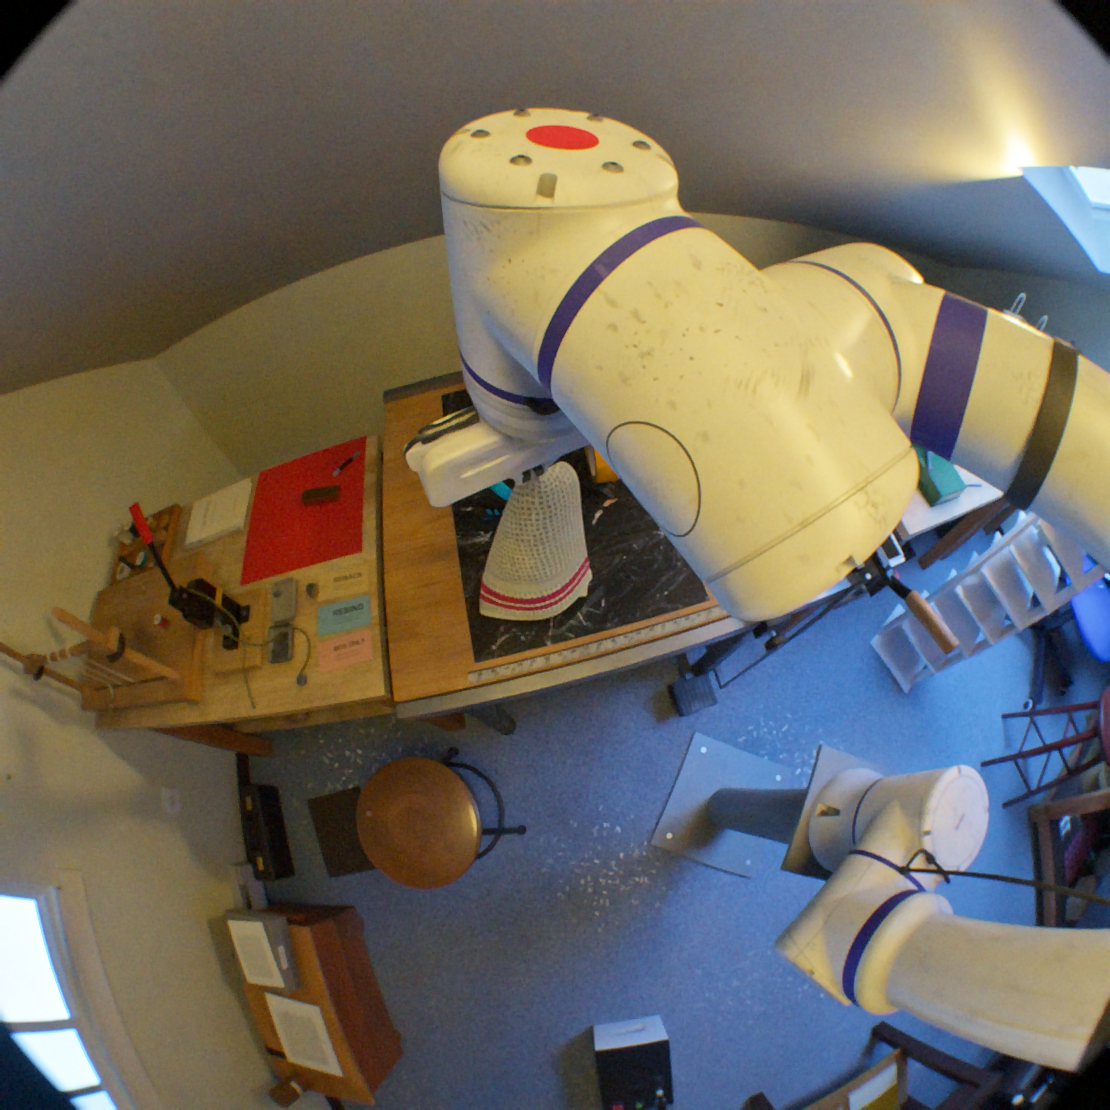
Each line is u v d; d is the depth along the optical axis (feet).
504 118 0.392
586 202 0.361
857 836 1.482
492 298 0.490
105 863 1.383
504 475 1.144
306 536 2.694
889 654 4.651
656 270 0.369
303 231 2.365
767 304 0.359
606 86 1.371
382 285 4.042
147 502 3.308
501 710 3.848
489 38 0.875
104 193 0.581
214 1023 1.311
